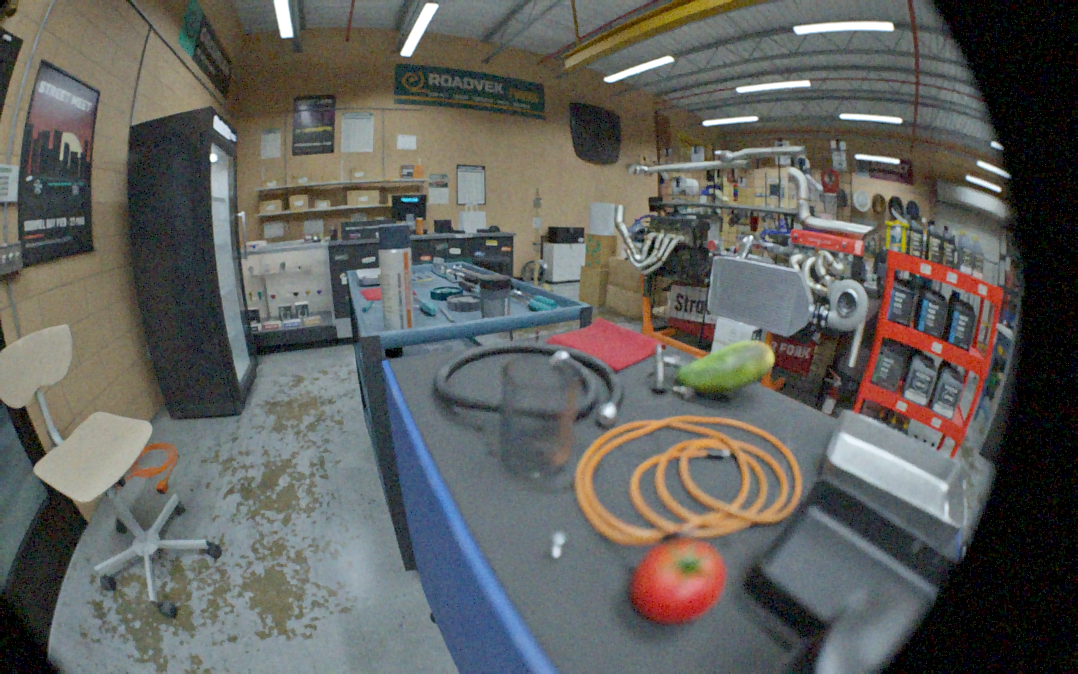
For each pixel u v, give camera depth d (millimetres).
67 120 609
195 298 1494
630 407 382
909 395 609
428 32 4182
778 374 2009
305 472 1358
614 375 432
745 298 1306
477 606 205
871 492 114
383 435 687
